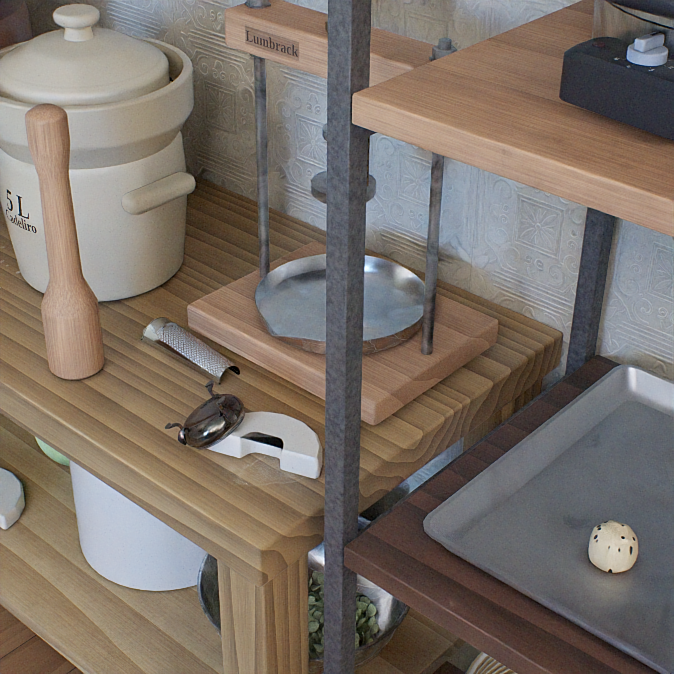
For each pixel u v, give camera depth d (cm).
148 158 128.4
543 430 112.1
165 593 153.6
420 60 104.1
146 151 127.0
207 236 148.8
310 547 107.7
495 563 100.3
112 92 123.0
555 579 98.8
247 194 158.5
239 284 131.0
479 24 122.9
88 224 128.2
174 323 128.3
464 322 124.9
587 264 121.2
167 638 147.2
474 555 97.8
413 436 115.1
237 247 146.5
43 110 108.7
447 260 139.0
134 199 126.1
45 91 122.2
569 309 129.8
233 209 155.0
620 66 72.9
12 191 129.6
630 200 69.3
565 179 71.8
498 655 94.0
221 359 122.9
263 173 125.6
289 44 111.7
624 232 121.2
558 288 129.7
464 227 135.3
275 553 103.7
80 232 128.7
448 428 119.0
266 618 108.8
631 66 72.8
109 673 142.5
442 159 108.6
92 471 116.2
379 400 113.5
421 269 142.4
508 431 115.9
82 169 125.6
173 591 153.9
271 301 127.3
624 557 98.3
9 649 158.3
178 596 153.2
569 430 114.7
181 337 125.8
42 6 172.5
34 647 158.6
